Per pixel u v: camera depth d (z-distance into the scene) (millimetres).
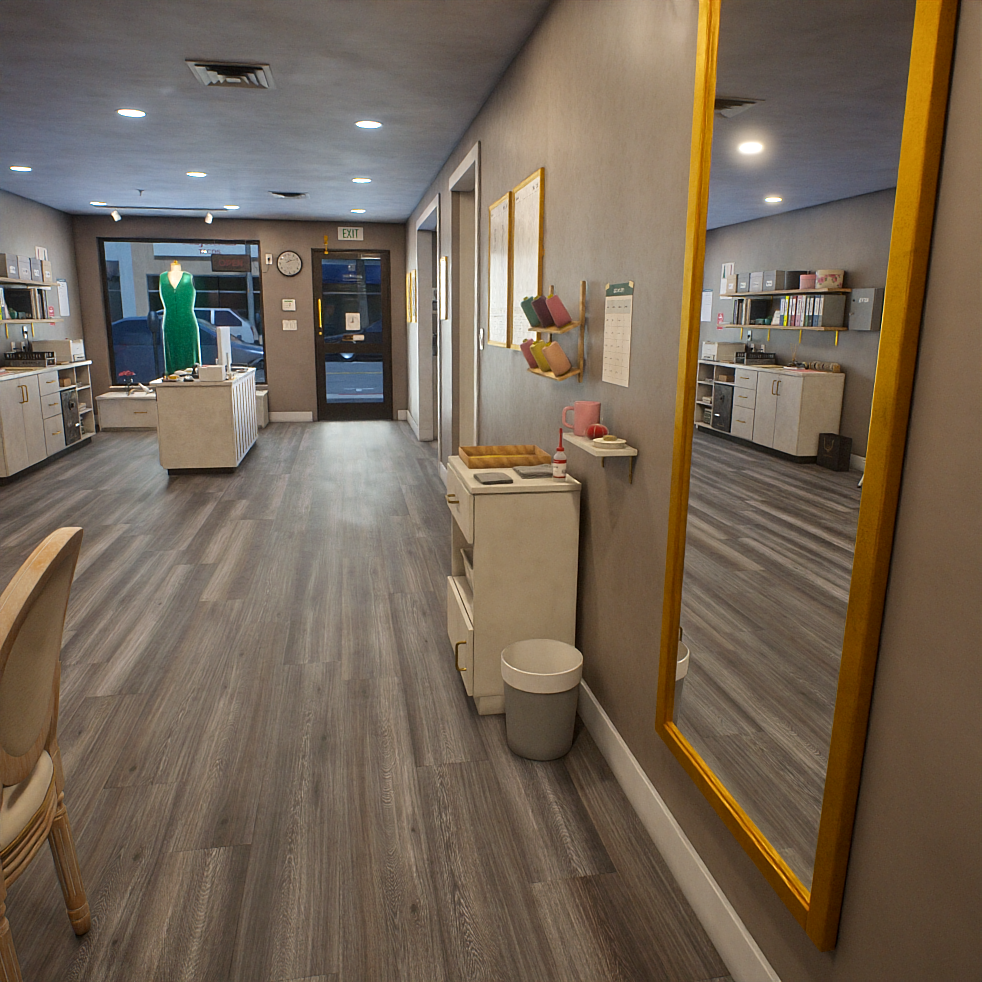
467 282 5450
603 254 2229
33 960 1556
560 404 2735
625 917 1699
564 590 2523
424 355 7983
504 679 2307
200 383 6172
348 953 1593
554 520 2462
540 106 2872
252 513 5135
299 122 4430
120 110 4146
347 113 4226
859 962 1161
